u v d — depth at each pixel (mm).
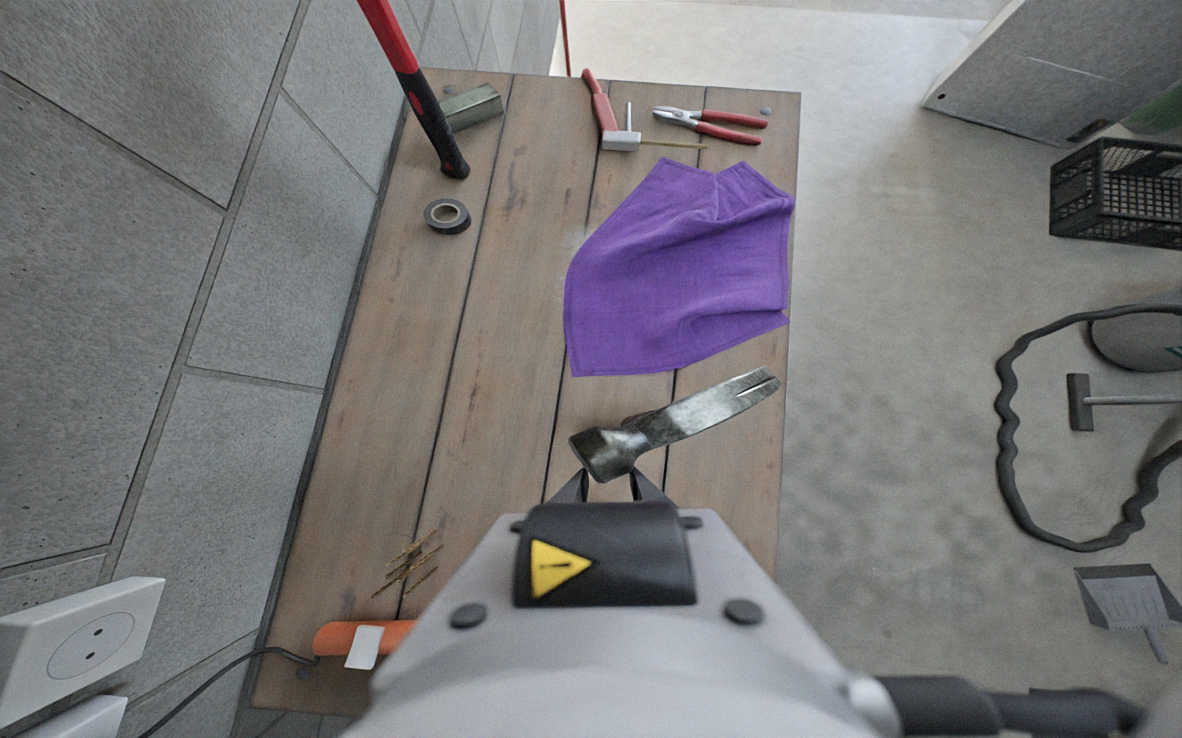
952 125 1554
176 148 326
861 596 1235
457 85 620
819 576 1246
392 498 503
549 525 76
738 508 500
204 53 337
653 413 198
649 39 1632
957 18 1650
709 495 503
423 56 671
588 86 619
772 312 548
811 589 1239
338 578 485
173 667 386
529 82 620
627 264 557
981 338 1391
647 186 584
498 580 77
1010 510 1282
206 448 388
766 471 509
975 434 1328
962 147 1535
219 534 415
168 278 333
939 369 1370
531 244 569
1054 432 1329
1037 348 1384
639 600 66
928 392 1355
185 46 322
